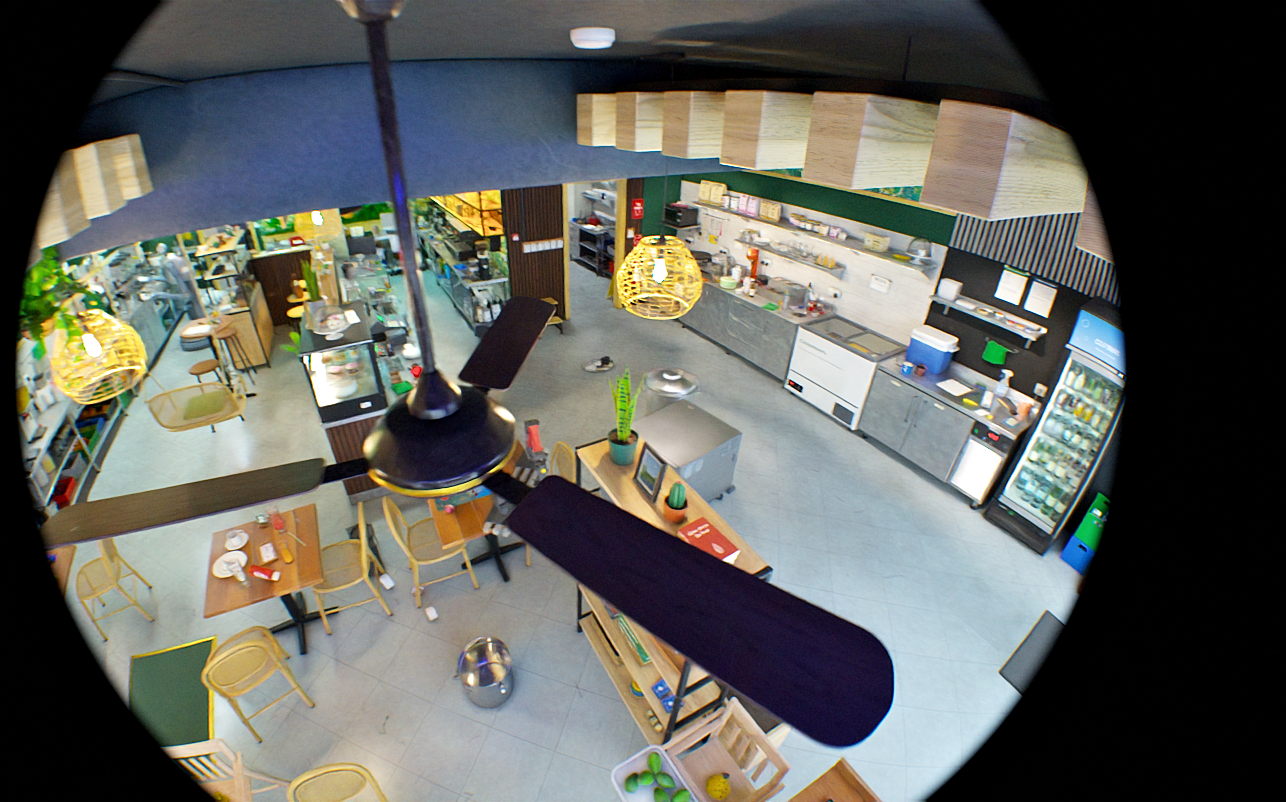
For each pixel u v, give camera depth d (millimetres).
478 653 2911
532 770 2438
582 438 5048
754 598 522
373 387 3997
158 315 7094
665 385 4565
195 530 3918
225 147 1499
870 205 4868
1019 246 3631
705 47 1454
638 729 2625
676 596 539
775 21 937
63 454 3957
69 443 4115
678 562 571
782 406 5506
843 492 4265
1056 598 3032
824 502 4168
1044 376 3675
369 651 3047
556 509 656
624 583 560
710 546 1771
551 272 7257
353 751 2487
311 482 698
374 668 2944
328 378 3803
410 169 1808
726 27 1053
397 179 572
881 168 961
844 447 4826
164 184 1457
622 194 7204
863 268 5136
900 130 937
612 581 564
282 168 1611
